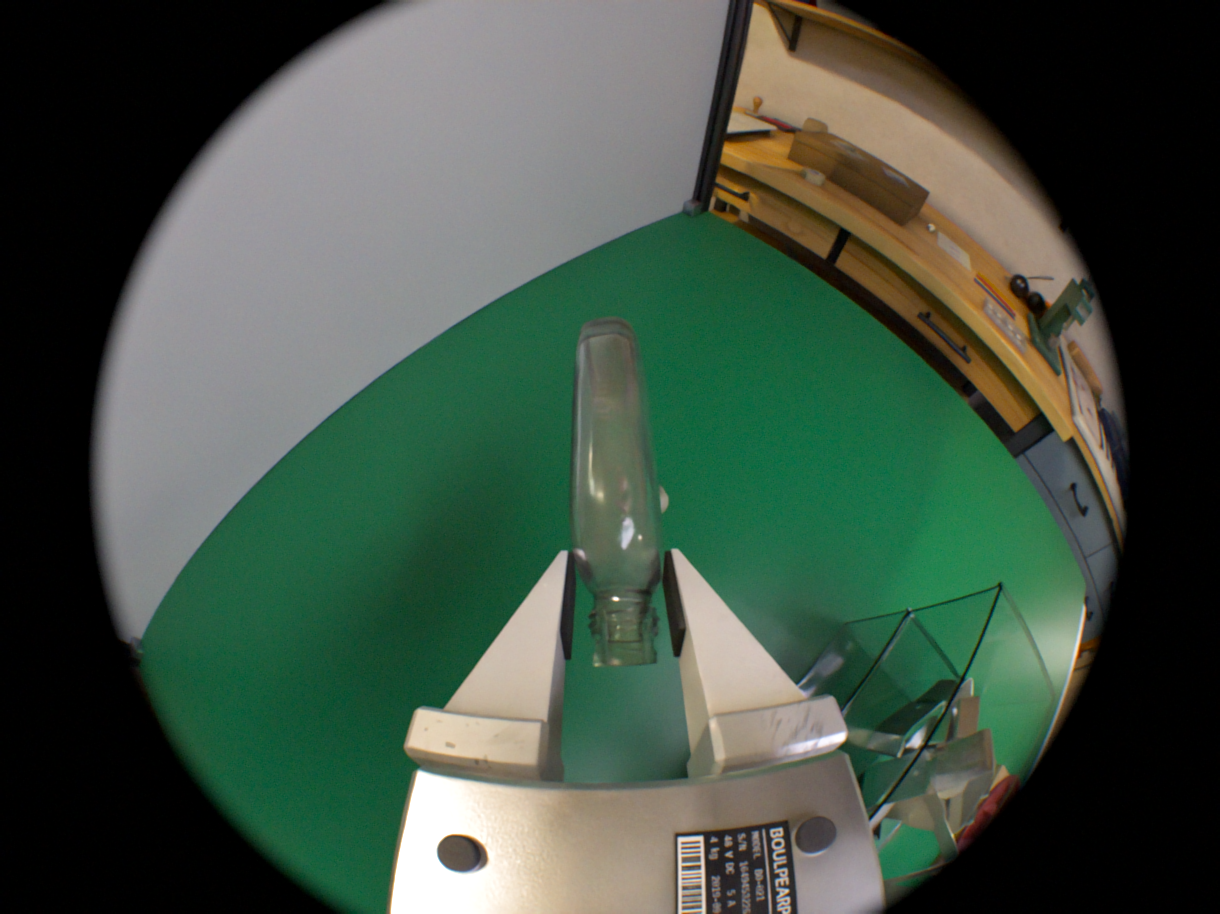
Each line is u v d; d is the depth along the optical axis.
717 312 0.537
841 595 0.364
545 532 0.384
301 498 0.381
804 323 0.544
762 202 0.667
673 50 0.334
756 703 0.070
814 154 0.574
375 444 0.417
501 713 0.069
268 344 0.298
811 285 0.595
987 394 0.526
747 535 0.391
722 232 0.649
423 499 0.391
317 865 0.182
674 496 0.407
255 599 0.321
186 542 0.310
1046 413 0.398
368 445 0.416
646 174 0.531
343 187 0.250
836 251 0.640
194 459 0.280
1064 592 0.350
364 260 0.330
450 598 0.349
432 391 0.452
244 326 0.260
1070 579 0.360
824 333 0.539
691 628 0.092
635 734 0.303
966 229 0.659
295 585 0.336
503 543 0.376
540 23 0.218
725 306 0.545
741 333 0.520
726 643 0.086
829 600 0.362
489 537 0.378
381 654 0.318
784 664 0.333
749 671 0.078
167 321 0.175
